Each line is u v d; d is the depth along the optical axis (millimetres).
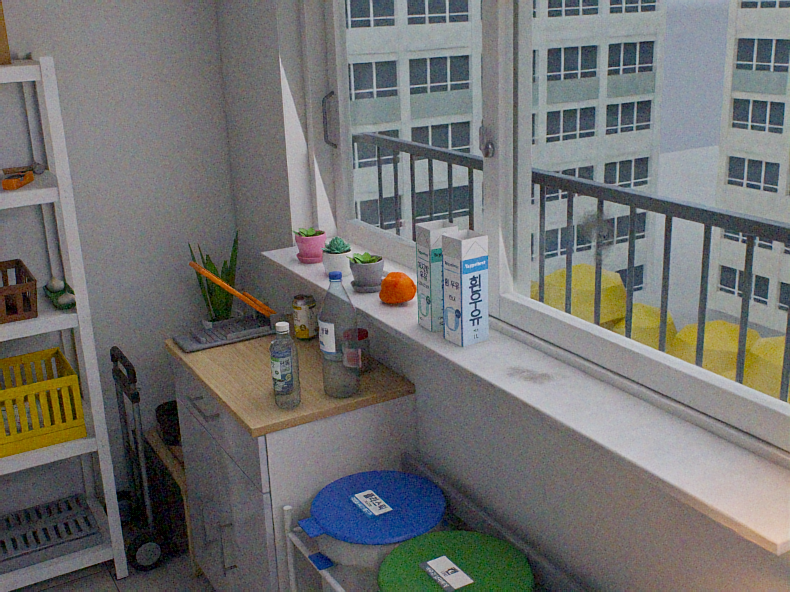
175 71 3012
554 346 1902
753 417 1480
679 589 1588
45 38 2793
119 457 3246
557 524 1871
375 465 2297
